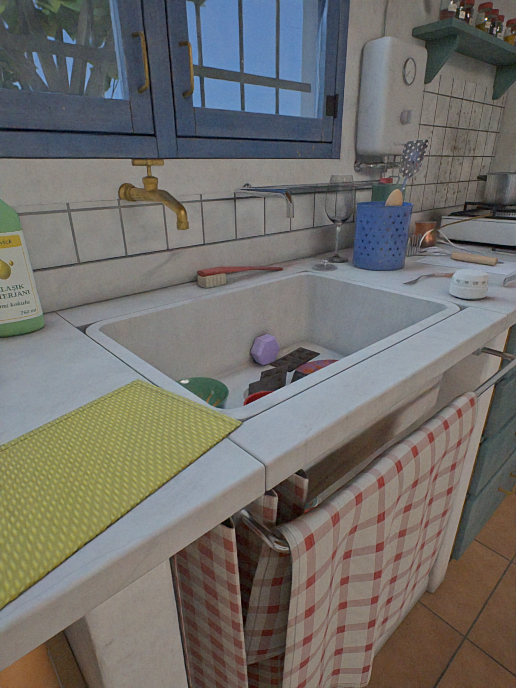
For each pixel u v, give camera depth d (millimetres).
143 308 795
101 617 333
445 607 1129
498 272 1015
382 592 571
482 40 1319
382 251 1027
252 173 1023
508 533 1352
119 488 344
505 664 999
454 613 1114
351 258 1197
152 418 439
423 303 827
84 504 328
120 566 290
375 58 1114
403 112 1191
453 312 748
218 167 953
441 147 1572
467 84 1561
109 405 467
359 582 492
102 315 760
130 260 855
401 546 557
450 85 1485
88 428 425
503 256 1192
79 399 483
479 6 1355
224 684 498
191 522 327
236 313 918
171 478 357
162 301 835
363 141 1209
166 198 709
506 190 1280
